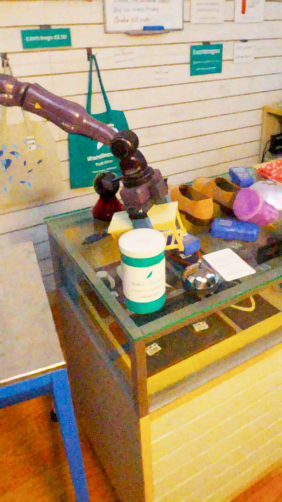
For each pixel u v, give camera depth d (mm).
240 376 1037
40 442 1546
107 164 2079
